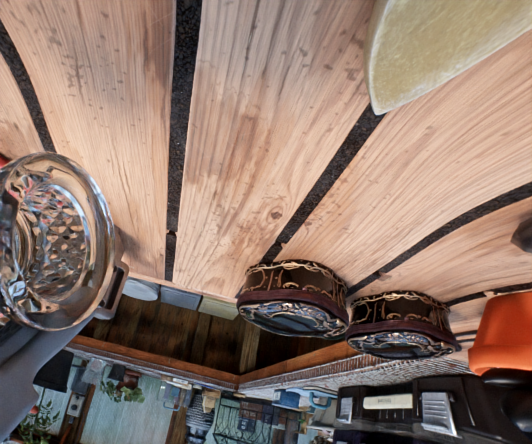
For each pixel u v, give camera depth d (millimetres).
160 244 326
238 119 169
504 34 95
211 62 142
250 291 301
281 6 115
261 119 166
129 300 2547
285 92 147
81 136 207
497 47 97
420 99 133
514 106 137
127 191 254
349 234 237
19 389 62
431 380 564
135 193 254
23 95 182
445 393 523
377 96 107
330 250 264
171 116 178
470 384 500
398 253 242
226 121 172
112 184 250
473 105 135
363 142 161
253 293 297
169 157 209
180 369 1860
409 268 258
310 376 953
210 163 205
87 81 165
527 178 163
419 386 589
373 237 233
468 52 97
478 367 250
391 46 95
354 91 136
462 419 501
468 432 500
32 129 208
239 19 121
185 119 178
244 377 1761
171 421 2234
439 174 165
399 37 94
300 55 128
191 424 2021
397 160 164
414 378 631
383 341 296
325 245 259
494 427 473
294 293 273
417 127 144
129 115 183
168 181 232
